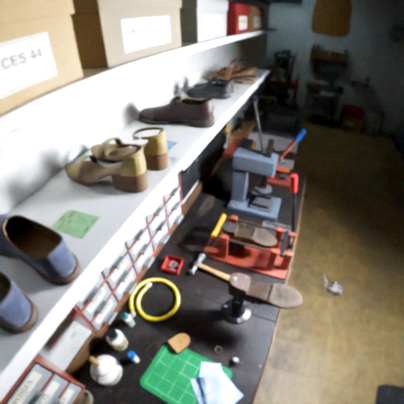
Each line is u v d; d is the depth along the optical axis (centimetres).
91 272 40.8
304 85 470.8
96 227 46.8
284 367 156.1
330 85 419.0
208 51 130.6
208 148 163.8
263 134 246.2
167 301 110.4
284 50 421.1
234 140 170.8
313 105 488.1
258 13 119.3
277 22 414.8
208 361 88.8
